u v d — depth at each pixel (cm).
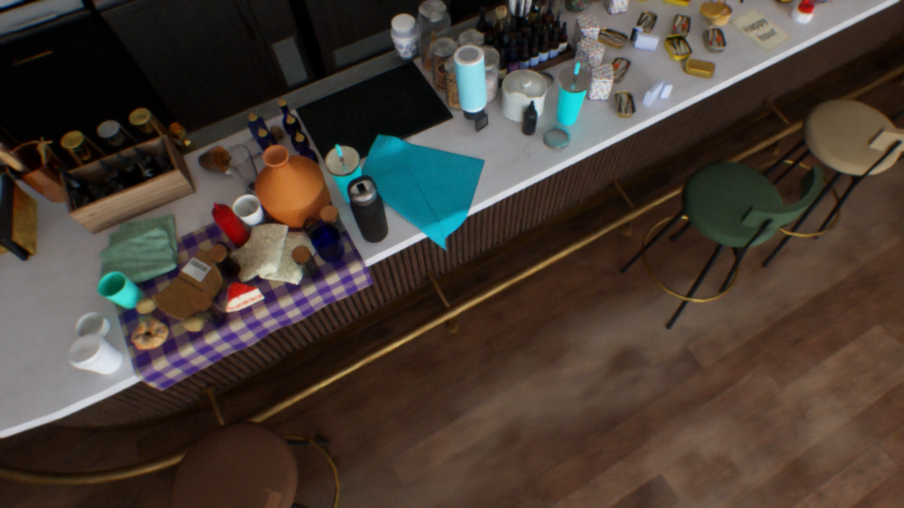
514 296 273.9
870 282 276.3
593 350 261.0
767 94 297.6
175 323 155.0
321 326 240.0
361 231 160.5
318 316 232.3
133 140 172.8
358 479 235.5
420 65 200.3
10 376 148.4
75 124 280.7
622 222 268.0
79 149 163.1
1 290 160.1
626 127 186.4
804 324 266.2
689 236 289.0
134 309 157.0
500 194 174.7
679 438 242.3
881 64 344.9
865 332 264.2
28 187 176.8
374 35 335.3
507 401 250.2
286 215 161.1
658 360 258.5
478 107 176.6
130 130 299.3
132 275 159.8
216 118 320.9
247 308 156.8
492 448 240.9
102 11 245.7
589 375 255.5
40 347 152.1
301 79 332.7
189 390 224.6
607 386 253.0
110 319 155.7
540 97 180.0
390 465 238.0
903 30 330.4
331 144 183.5
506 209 244.8
